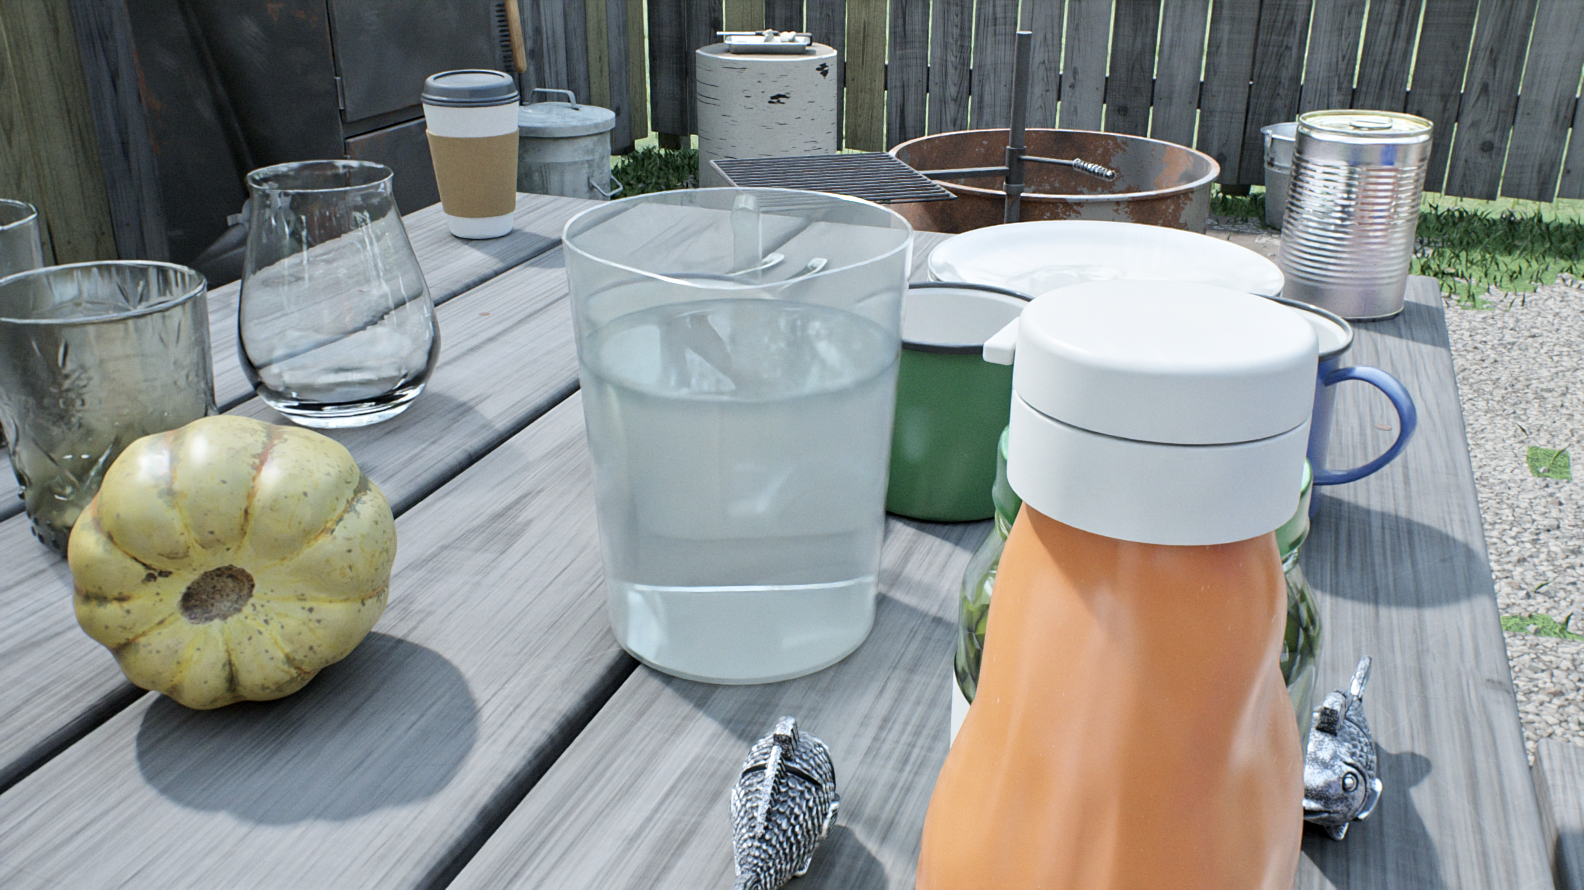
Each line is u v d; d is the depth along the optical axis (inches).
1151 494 7.25
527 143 144.33
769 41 161.66
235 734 18.23
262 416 27.90
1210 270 33.72
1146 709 7.47
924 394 22.91
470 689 19.15
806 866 15.90
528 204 43.96
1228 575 7.57
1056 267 34.42
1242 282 32.60
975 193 131.71
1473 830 16.76
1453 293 138.63
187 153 101.31
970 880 7.72
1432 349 32.19
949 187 133.27
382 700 18.91
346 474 18.39
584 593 21.55
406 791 17.15
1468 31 160.38
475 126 38.56
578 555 22.68
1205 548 7.49
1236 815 7.72
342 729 18.32
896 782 17.32
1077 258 35.00
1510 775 17.74
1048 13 174.07
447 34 105.46
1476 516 24.43
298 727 18.36
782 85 158.46
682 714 18.61
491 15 156.45
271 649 17.79
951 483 23.39
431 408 28.35
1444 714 18.90
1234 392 7.06
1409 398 22.27
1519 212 164.35
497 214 39.86
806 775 15.44
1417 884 15.89
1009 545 8.22
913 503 23.66
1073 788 7.51
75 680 19.37
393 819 16.68
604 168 148.90
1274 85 168.52
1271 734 8.28
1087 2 172.13
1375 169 32.63
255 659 17.73
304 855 16.12
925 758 17.77
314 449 18.30
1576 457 102.63
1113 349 7.21
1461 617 21.23
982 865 7.69
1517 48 159.44
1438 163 165.85
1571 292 139.26
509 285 36.06
